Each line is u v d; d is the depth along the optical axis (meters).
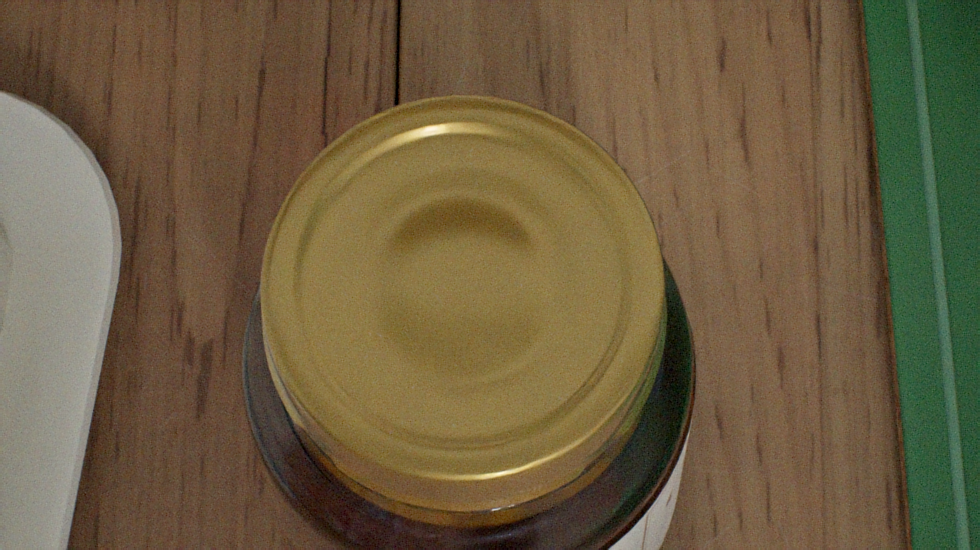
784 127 0.522
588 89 0.525
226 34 0.530
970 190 0.511
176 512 0.500
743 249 0.515
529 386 0.404
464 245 0.411
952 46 0.520
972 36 0.521
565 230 0.412
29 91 0.527
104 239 0.500
